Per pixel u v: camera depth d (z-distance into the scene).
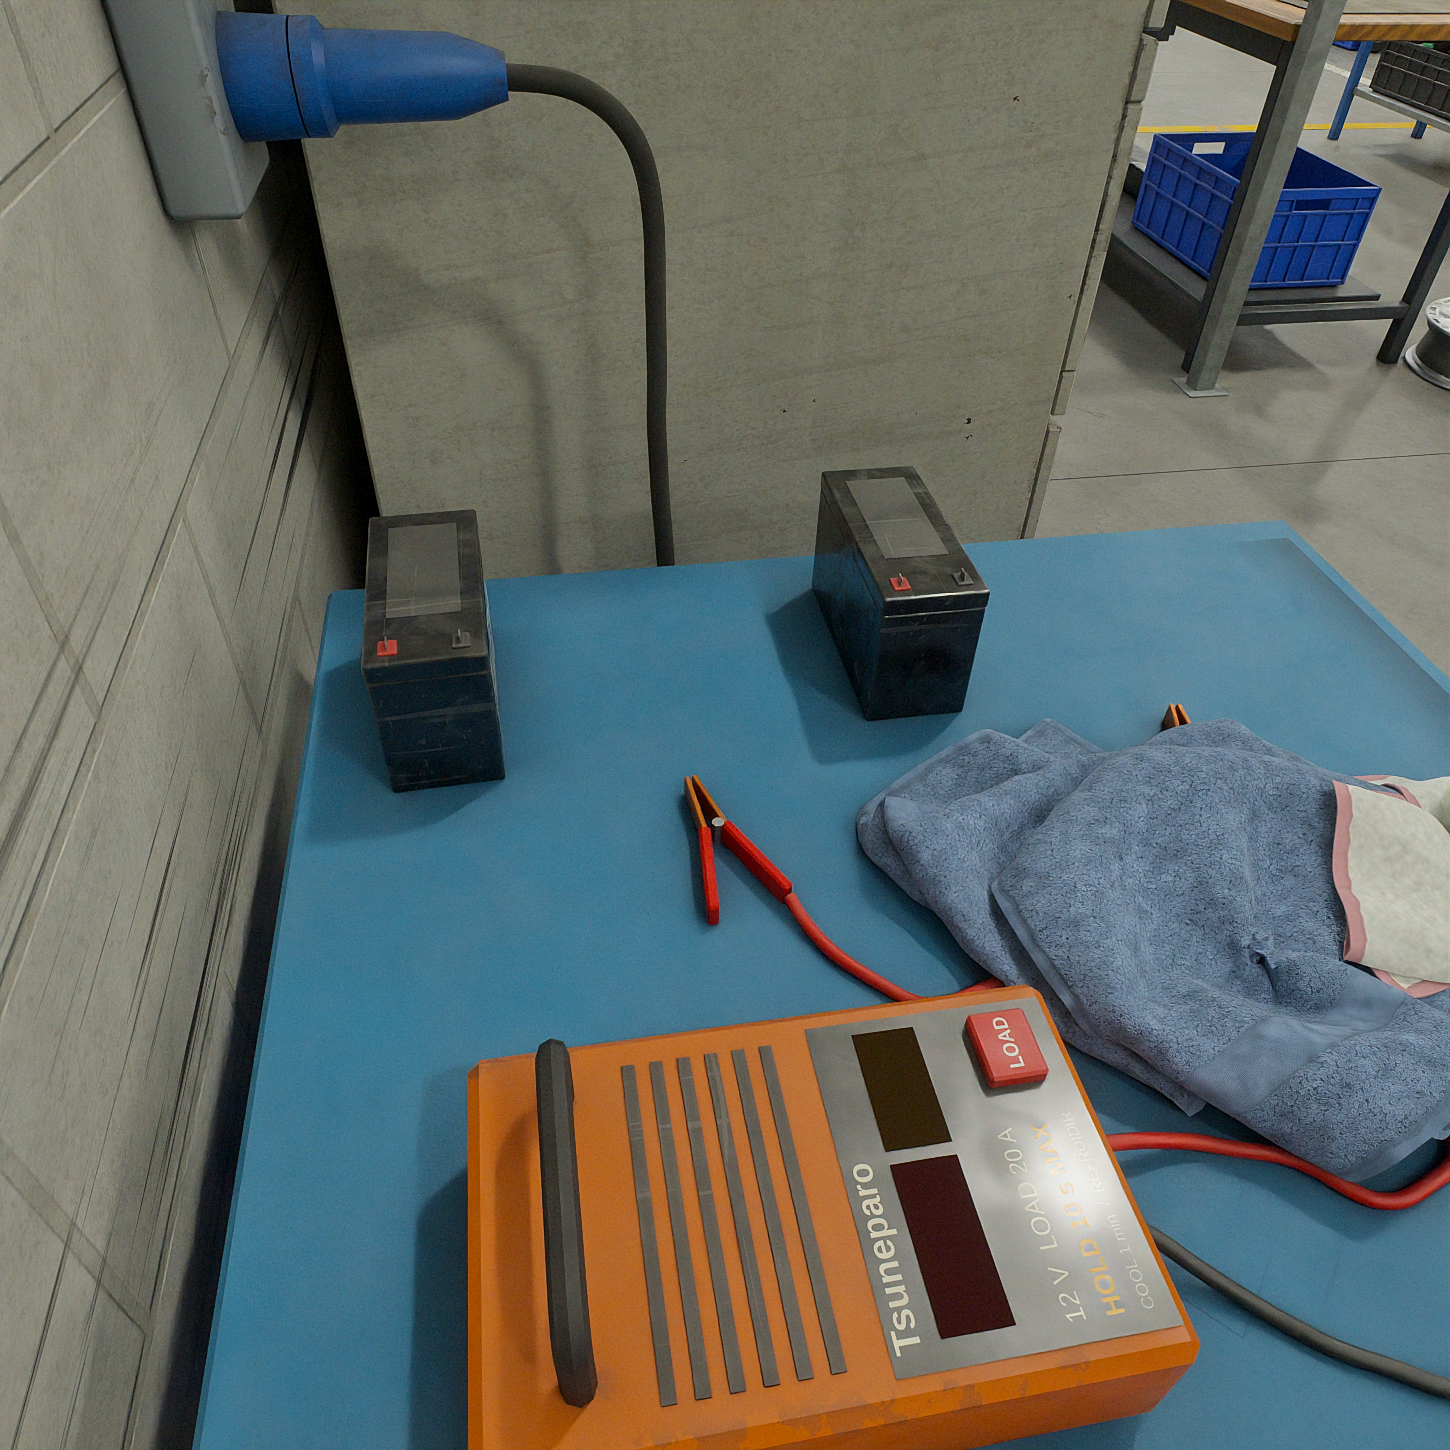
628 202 0.914
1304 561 0.839
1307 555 0.846
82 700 0.500
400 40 0.684
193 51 0.630
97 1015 0.484
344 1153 0.469
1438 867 0.550
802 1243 0.381
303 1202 0.453
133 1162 0.506
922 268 0.995
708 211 0.930
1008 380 1.086
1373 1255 0.449
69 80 0.556
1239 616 0.783
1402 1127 0.444
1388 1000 0.496
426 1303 0.425
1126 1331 0.362
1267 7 2.760
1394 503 2.716
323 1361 0.409
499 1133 0.408
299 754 0.899
